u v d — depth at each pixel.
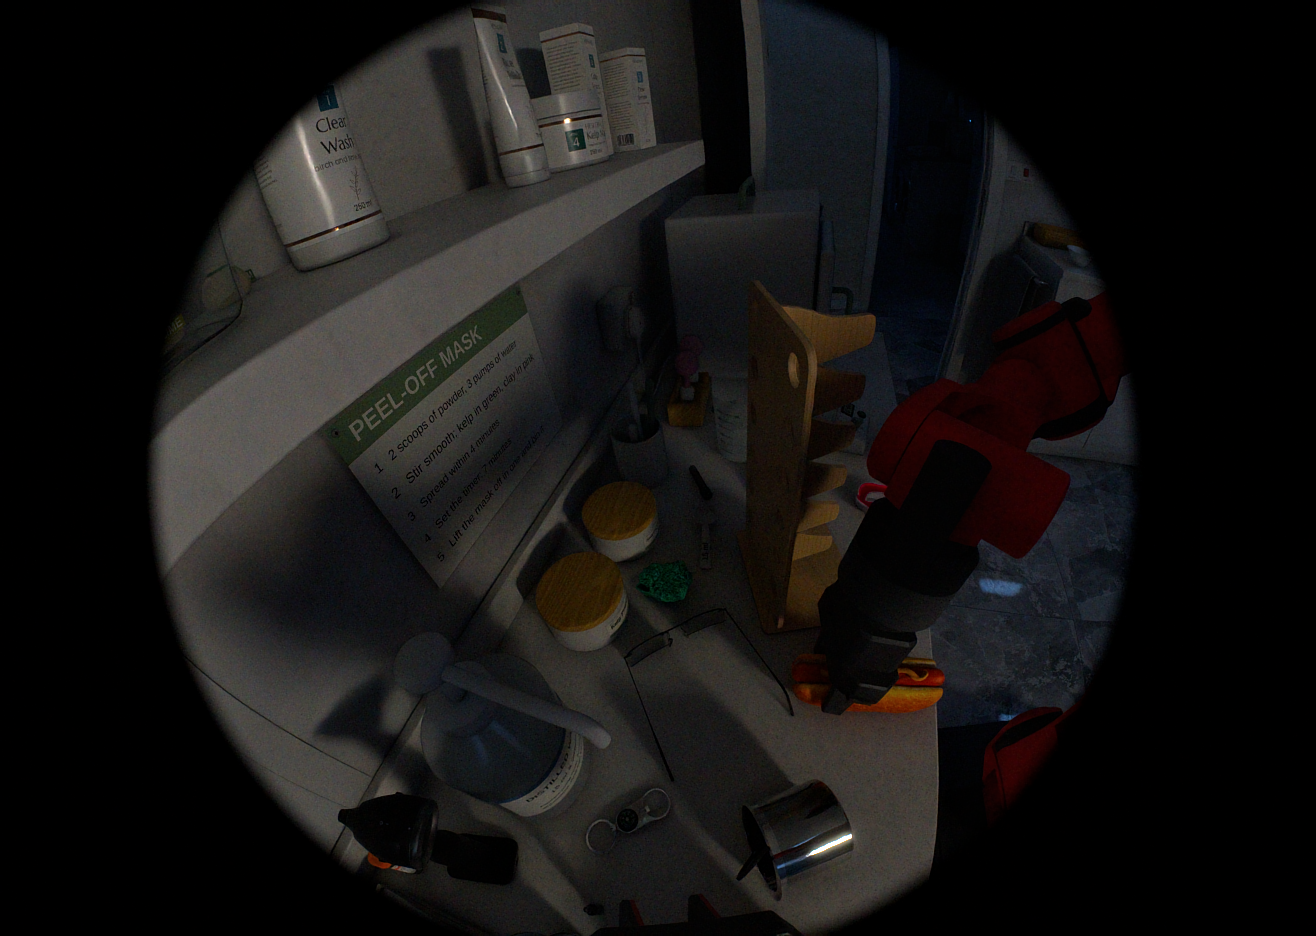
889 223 4.902
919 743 0.385
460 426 0.455
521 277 0.221
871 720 0.411
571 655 0.517
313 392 0.128
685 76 1.023
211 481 0.101
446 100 0.373
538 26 0.470
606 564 0.535
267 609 0.284
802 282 0.745
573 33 0.389
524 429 0.564
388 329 0.151
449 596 0.471
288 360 0.119
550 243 0.241
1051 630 1.231
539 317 0.576
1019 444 0.311
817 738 0.408
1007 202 1.538
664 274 1.034
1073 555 1.408
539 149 0.327
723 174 1.539
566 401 0.667
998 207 1.557
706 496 0.673
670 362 1.039
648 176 0.363
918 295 3.254
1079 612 1.245
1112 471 1.649
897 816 0.342
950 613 1.357
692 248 0.767
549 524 0.626
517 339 0.529
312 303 0.145
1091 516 1.510
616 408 0.809
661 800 0.388
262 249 0.252
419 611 0.431
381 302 0.147
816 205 0.706
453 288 0.178
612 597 0.498
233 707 0.252
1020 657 1.197
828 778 0.379
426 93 0.349
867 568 0.319
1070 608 1.265
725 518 0.645
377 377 0.150
